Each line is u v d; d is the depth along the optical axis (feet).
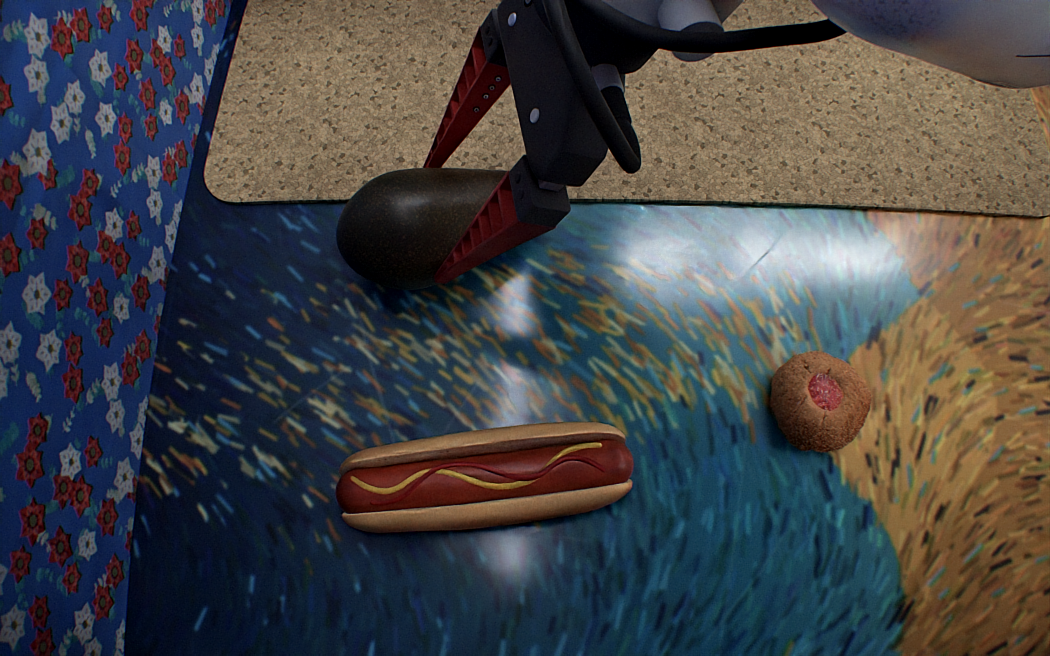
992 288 1.341
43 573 0.978
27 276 0.977
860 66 1.517
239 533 1.249
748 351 1.323
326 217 1.453
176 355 1.368
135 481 1.278
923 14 0.451
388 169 1.469
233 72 1.579
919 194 1.404
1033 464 1.218
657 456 1.267
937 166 1.425
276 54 1.589
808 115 1.476
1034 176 1.411
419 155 1.477
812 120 1.471
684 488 1.246
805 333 1.329
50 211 1.030
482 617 1.188
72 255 1.094
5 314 0.926
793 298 1.353
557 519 1.238
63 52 1.032
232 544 1.243
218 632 1.190
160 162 1.380
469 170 1.291
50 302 1.036
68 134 1.066
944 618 1.138
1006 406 1.259
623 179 1.438
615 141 0.791
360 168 1.473
